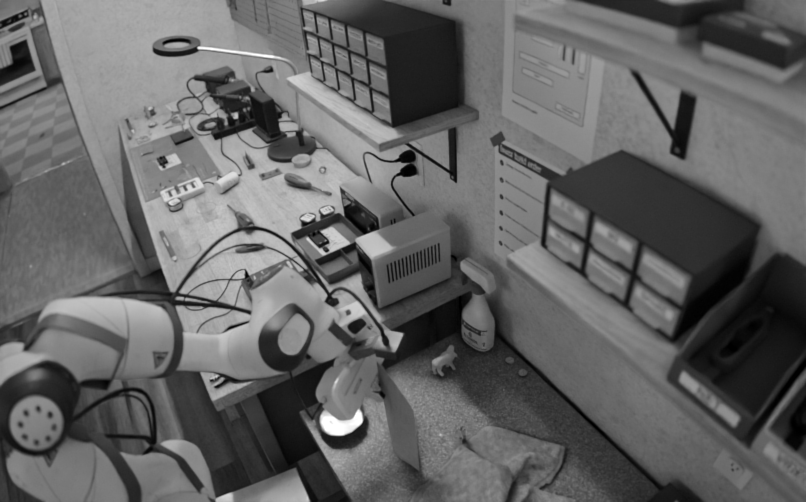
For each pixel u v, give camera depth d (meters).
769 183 0.554
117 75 2.195
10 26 5.681
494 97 0.963
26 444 0.502
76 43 2.017
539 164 0.927
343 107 1.083
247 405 1.126
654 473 0.939
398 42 0.899
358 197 1.359
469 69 0.994
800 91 0.348
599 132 0.775
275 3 1.721
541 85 0.843
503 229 1.106
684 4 0.410
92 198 3.500
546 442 1.015
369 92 1.012
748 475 0.711
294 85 1.225
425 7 1.034
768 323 0.544
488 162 1.062
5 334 2.442
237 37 2.407
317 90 1.174
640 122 0.699
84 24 1.996
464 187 1.179
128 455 0.706
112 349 0.622
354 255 1.356
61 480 0.578
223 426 1.975
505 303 1.213
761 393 0.496
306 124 1.980
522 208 1.021
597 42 0.447
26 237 3.187
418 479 0.992
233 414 1.431
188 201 1.643
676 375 0.518
